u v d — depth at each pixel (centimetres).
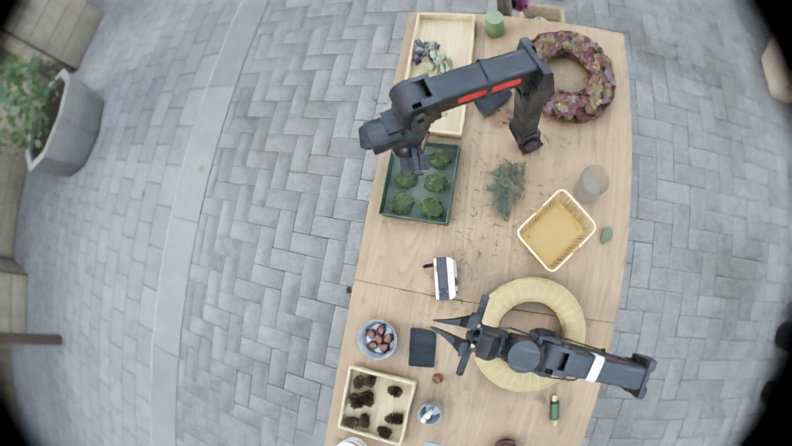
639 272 153.5
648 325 147.2
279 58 234.8
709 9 155.2
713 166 147.1
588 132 97.0
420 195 107.6
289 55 232.9
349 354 105.5
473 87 58.8
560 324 90.9
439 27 115.3
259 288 208.3
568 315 86.2
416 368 99.6
